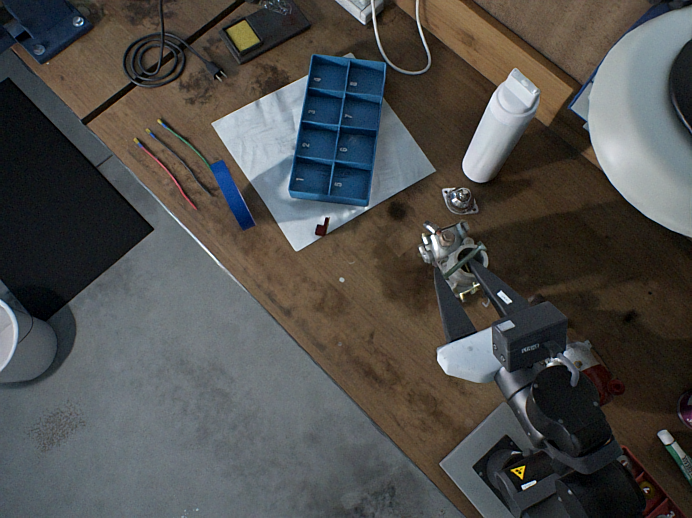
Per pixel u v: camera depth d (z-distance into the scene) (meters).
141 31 1.046
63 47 1.027
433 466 0.822
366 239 0.926
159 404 1.692
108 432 1.667
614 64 0.377
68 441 1.659
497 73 0.986
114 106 0.998
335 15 1.060
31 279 1.802
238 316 1.773
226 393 1.702
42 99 2.002
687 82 0.348
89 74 1.017
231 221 0.935
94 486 1.623
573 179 0.961
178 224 1.865
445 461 0.810
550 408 0.461
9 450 1.652
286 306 0.892
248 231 0.929
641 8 0.709
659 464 0.825
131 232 1.852
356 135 0.977
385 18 1.058
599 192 0.954
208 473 1.635
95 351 1.738
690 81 0.348
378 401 0.849
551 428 0.468
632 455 0.812
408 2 1.033
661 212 0.356
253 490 1.622
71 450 1.652
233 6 1.075
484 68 1.004
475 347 0.572
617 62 0.375
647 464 0.825
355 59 0.991
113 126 0.986
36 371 1.670
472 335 0.593
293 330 0.880
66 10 1.024
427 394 0.852
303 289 0.900
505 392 0.550
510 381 0.543
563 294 0.900
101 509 1.605
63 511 1.604
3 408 1.687
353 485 1.627
